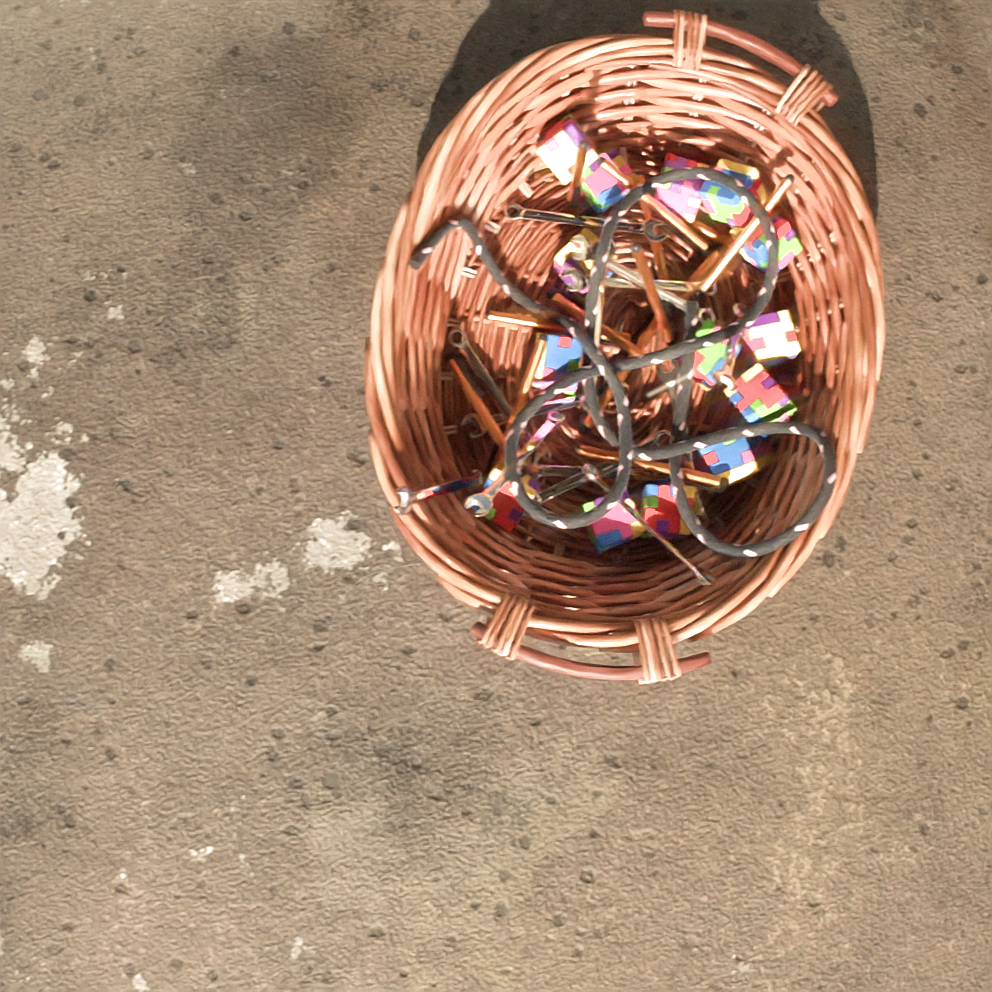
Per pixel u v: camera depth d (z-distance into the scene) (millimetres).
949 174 882
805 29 903
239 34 904
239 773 811
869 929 789
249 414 852
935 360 856
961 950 785
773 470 821
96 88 897
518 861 800
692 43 799
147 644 826
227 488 844
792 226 837
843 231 803
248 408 853
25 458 848
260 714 818
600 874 798
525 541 830
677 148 859
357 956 790
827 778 808
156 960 789
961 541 834
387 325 770
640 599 771
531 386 812
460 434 844
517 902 796
